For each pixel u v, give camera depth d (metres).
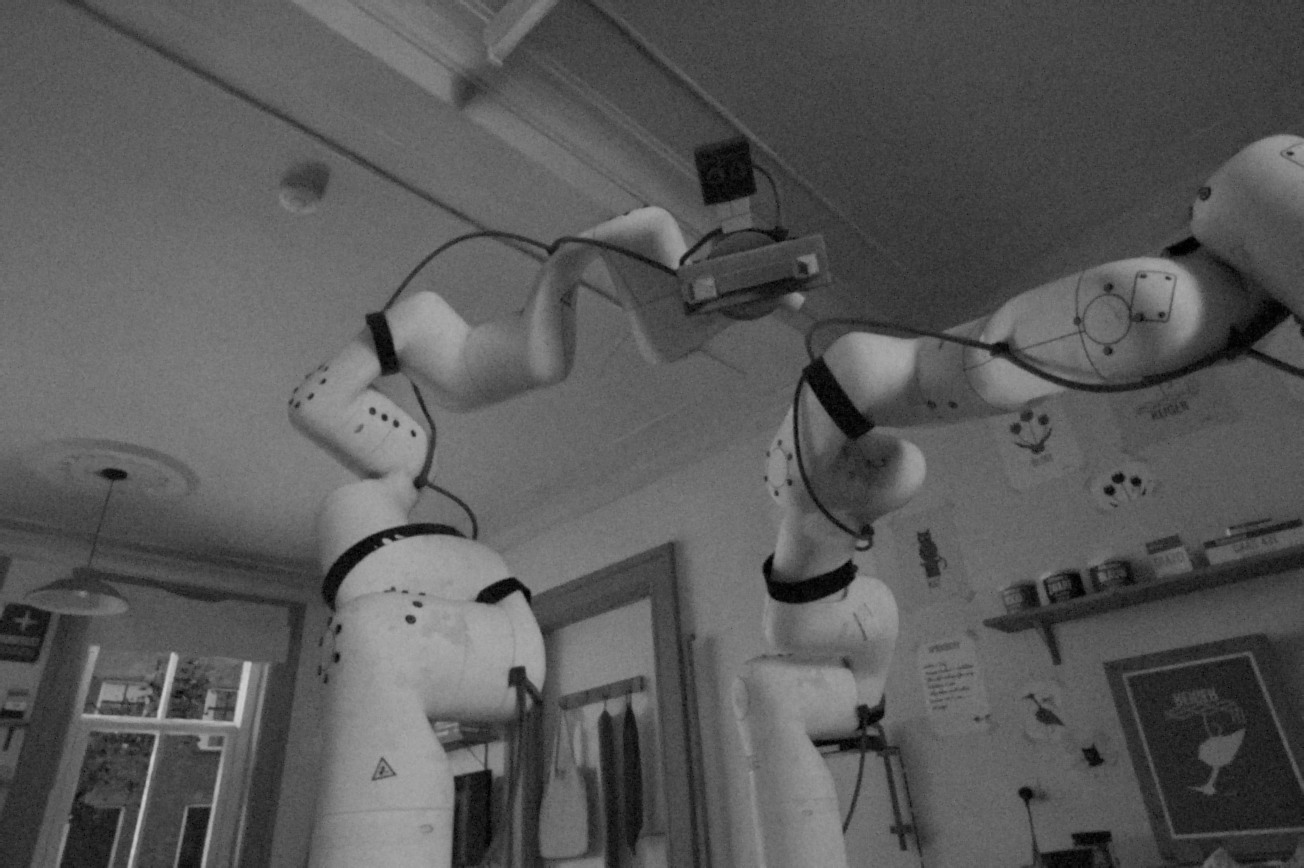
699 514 3.655
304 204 2.242
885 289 2.848
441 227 2.417
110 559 4.521
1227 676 2.061
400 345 0.773
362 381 0.769
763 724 0.870
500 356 0.779
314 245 2.447
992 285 2.842
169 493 3.857
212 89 1.943
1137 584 2.164
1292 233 0.434
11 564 4.215
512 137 1.906
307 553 4.761
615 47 1.919
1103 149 2.322
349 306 2.721
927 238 2.618
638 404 3.455
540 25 1.854
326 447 0.794
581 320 2.885
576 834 3.634
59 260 2.427
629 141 2.150
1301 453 2.152
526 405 3.396
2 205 2.219
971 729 2.533
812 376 0.723
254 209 2.299
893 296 2.888
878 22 1.908
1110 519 2.435
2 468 3.565
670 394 3.398
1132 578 2.250
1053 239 2.667
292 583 5.167
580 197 2.061
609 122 2.090
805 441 0.738
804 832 0.817
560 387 3.285
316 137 2.089
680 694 3.370
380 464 0.814
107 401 3.140
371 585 0.657
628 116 2.101
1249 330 0.492
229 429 3.400
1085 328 0.499
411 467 0.832
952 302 2.930
